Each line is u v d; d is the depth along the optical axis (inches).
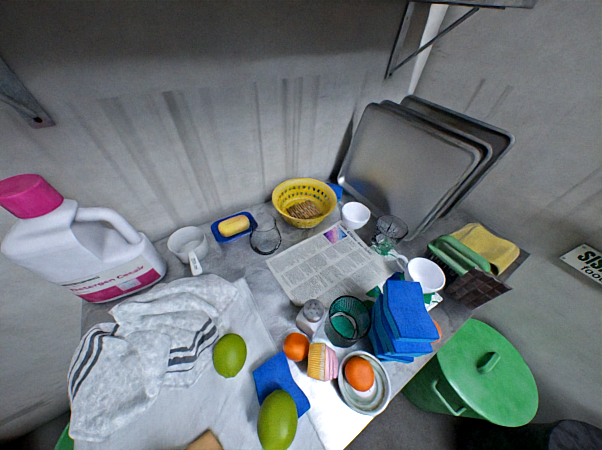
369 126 25.17
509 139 19.87
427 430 37.04
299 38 17.68
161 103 15.59
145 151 17.06
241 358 14.66
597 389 25.36
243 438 13.29
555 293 25.32
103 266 15.51
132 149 16.49
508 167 24.65
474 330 30.98
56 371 28.28
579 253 22.24
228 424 13.66
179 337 14.88
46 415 33.67
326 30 18.40
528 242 25.68
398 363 16.53
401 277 21.61
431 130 19.26
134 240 16.73
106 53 12.63
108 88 13.63
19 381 25.93
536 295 27.01
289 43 17.52
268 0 15.02
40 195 11.73
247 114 19.50
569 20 17.81
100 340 15.37
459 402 27.12
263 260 22.08
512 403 25.52
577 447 23.25
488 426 33.20
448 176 19.65
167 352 14.64
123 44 12.76
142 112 15.34
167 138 17.29
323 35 18.54
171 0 12.64
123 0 11.72
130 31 12.57
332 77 21.68
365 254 23.25
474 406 25.29
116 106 14.39
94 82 13.13
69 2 10.87
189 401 14.32
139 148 16.70
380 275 21.60
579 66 18.22
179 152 18.49
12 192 11.05
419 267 21.17
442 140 19.35
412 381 35.64
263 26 15.84
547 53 19.37
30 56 11.30
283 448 11.19
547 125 20.97
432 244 23.00
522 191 24.40
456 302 20.18
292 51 18.05
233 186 23.98
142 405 13.15
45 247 12.83
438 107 23.78
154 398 13.36
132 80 13.98
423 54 26.64
